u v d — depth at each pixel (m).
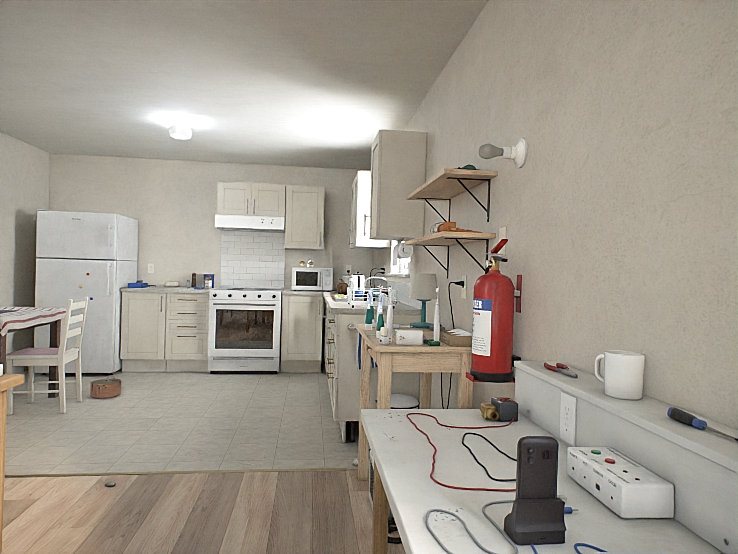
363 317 3.494
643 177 1.221
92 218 5.309
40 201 5.783
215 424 3.837
